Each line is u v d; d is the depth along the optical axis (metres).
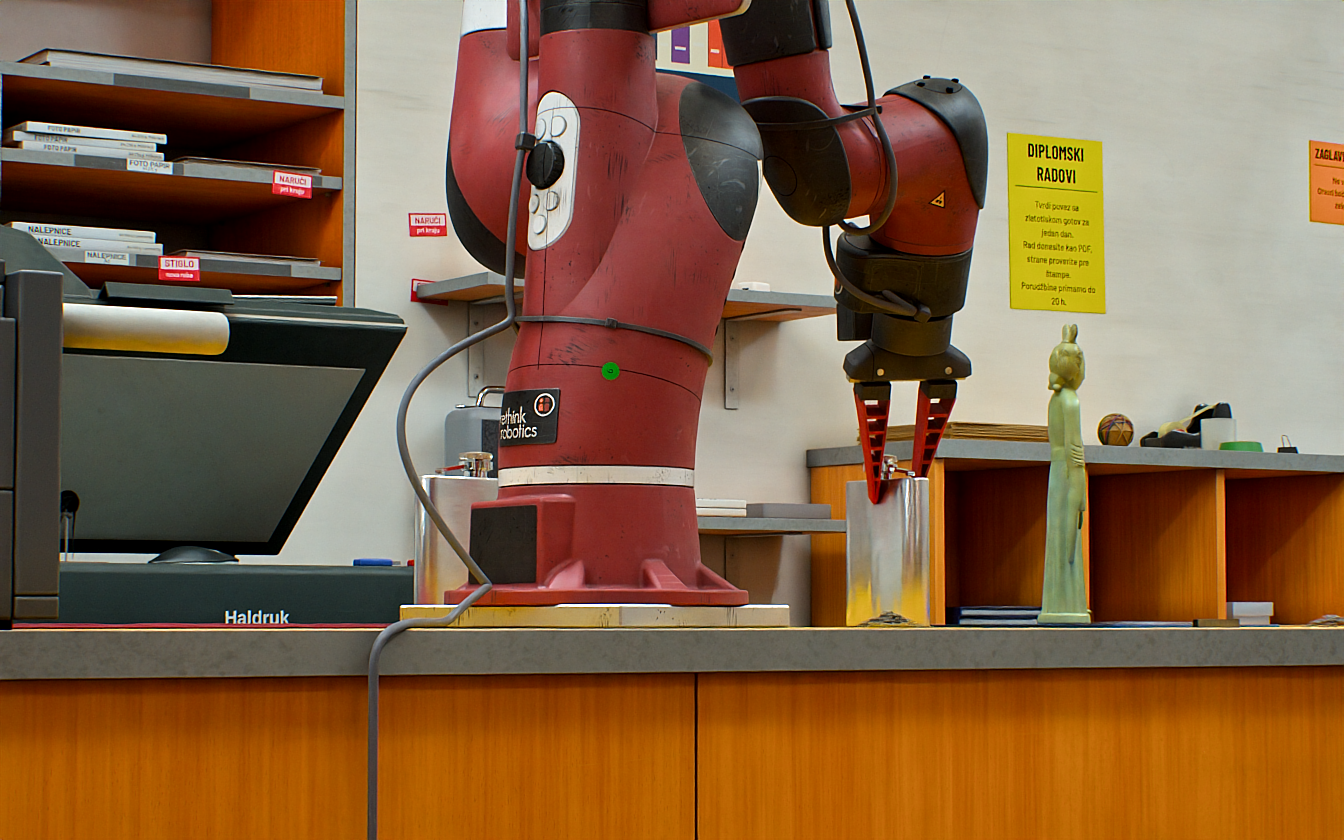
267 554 4.031
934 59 5.001
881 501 2.451
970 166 2.316
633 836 1.940
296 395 3.772
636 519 2.012
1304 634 2.253
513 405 2.043
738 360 4.754
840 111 2.238
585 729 1.925
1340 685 2.287
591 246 2.036
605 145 2.047
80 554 4.143
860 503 2.472
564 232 2.042
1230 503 5.232
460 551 1.973
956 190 2.320
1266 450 5.357
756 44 2.218
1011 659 2.101
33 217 4.642
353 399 3.821
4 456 1.768
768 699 2.003
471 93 2.256
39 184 4.345
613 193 2.044
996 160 5.060
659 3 2.074
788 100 2.218
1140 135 5.238
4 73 4.123
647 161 2.064
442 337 4.469
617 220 2.043
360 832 1.835
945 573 4.925
